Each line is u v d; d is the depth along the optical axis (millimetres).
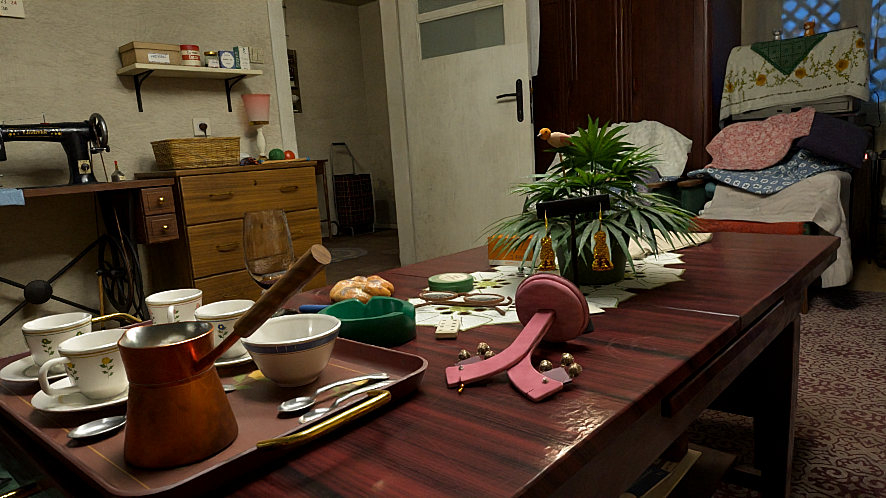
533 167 3483
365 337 646
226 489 388
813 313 2604
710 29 3597
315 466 410
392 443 435
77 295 2586
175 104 2841
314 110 6104
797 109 3351
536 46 3415
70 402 524
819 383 1894
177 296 731
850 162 2759
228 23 3008
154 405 410
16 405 546
